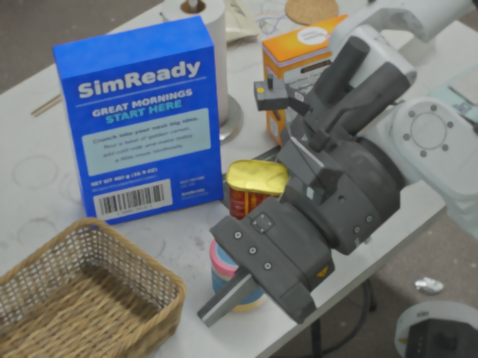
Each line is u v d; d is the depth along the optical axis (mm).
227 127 1834
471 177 999
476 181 1000
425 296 2523
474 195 1001
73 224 1593
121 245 1584
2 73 3092
